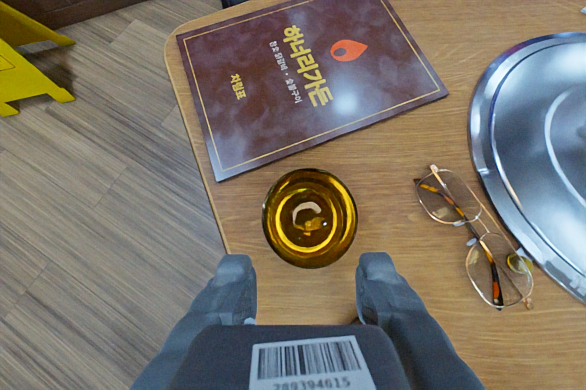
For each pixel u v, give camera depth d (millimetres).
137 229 980
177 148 1089
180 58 385
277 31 390
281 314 274
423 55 374
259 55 375
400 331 97
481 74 372
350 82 359
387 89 355
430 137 341
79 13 1283
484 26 402
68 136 1110
